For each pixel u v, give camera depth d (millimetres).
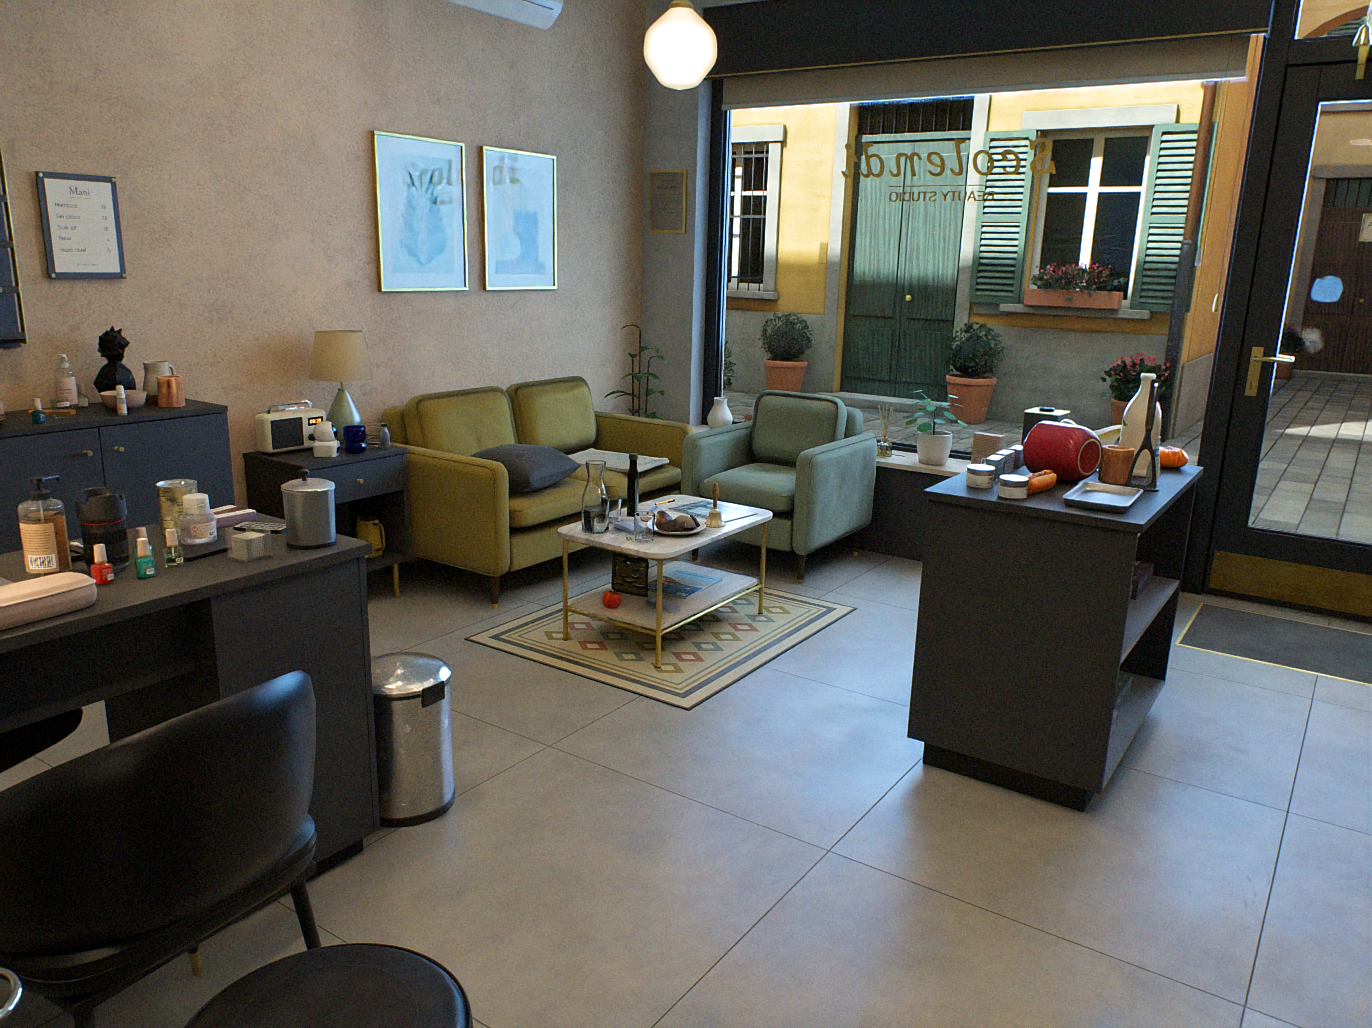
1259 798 2778
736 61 5139
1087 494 2696
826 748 2993
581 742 2987
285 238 3859
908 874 2388
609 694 3318
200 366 3665
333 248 4038
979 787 2795
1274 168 4049
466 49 4422
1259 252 4133
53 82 3129
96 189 3263
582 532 3629
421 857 2401
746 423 5002
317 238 3971
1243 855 2505
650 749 2957
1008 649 2677
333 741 2246
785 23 4954
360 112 4038
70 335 3288
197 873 1408
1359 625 4171
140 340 3474
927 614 2787
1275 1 3904
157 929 1421
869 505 4850
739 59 5128
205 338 3663
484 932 2144
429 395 4288
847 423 4773
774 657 3650
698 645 3744
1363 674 3649
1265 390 4215
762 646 3752
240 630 2010
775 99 5148
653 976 2027
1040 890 2341
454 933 2138
